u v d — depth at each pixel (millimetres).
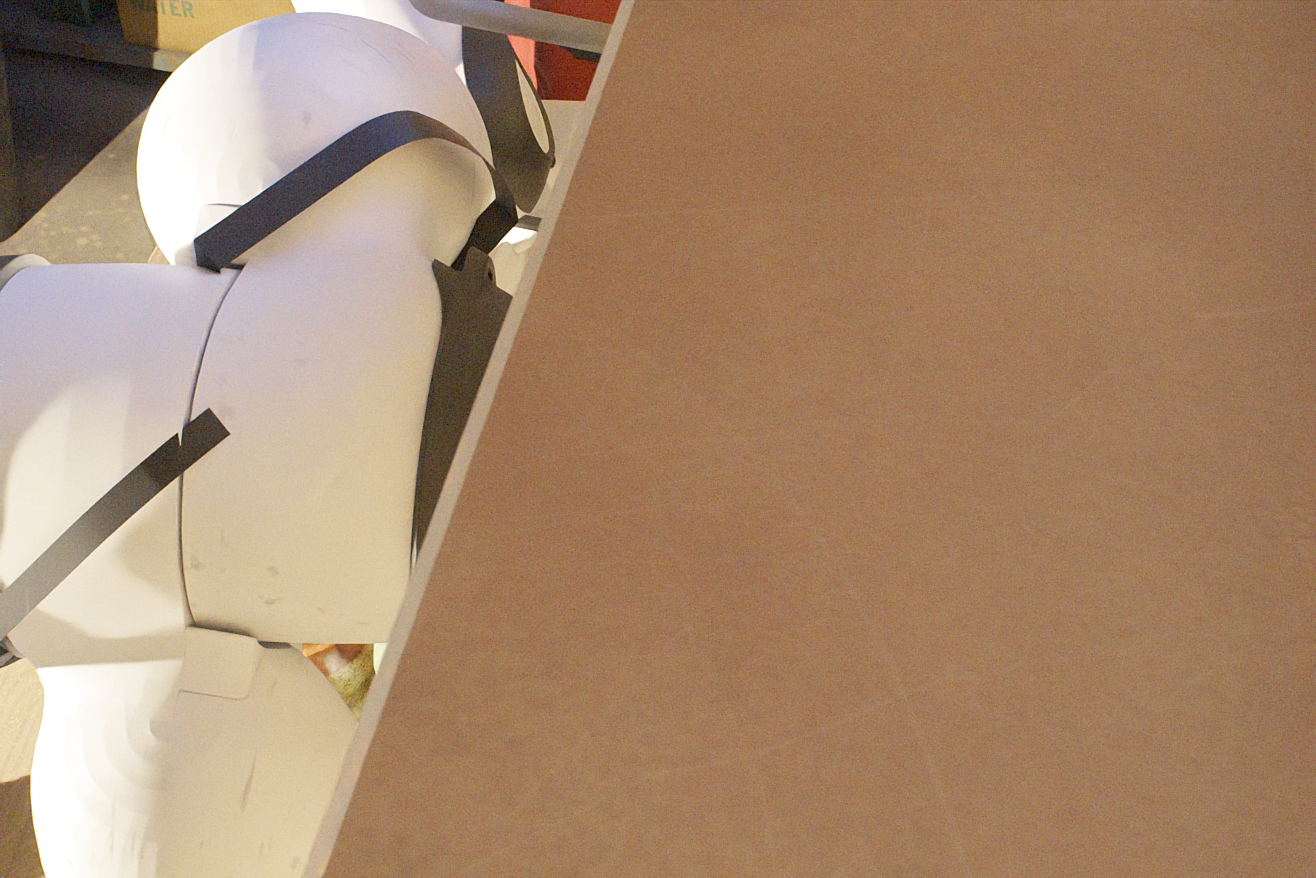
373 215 533
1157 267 173
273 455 473
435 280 518
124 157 2915
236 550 478
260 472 472
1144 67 197
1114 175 183
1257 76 196
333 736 512
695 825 128
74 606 492
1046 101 191
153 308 487
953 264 172
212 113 525
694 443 154
